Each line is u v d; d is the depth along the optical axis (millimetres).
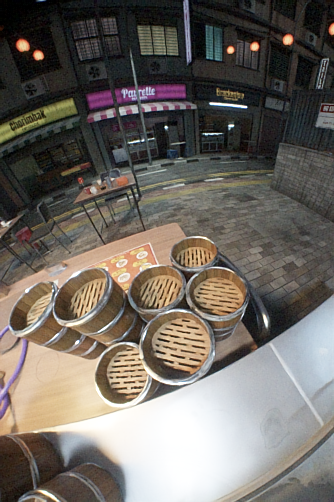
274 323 1161
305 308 1226
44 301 257
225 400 237
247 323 453
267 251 1742
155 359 241
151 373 200
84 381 314
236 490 135
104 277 289
